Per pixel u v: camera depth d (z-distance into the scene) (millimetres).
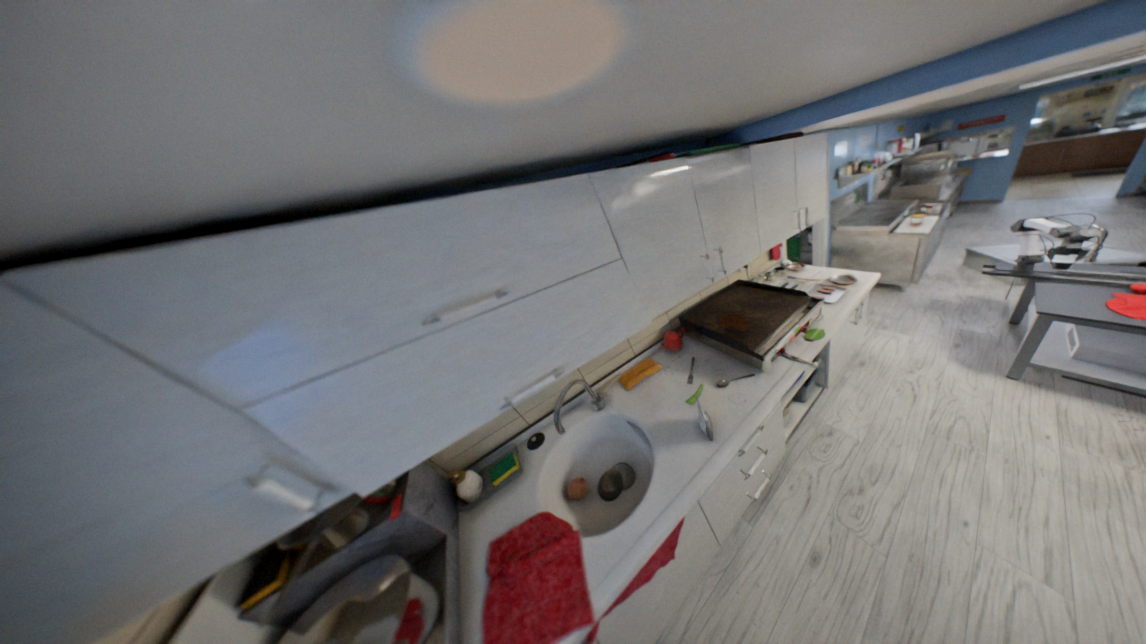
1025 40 602
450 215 525
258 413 425
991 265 1716
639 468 964
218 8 102
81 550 356
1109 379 1250
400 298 504
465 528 784
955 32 456
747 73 375
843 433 1438
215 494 416
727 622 925
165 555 399
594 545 682
